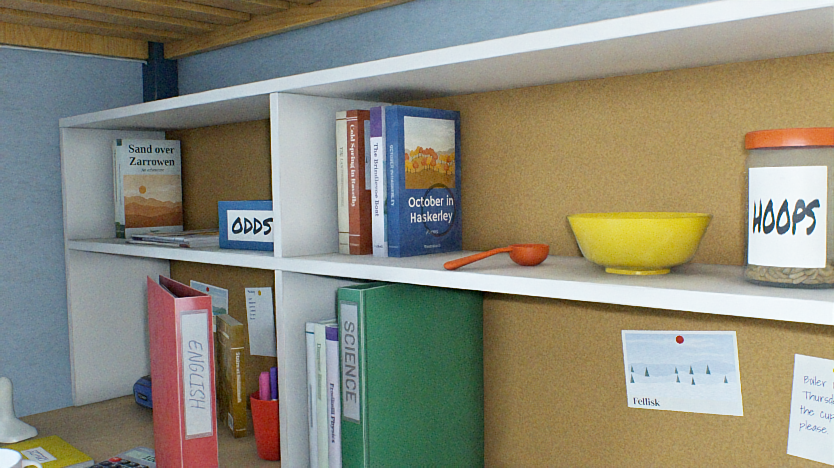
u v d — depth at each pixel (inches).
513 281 30.01
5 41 55.94
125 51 63.00
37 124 60.75
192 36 61.40
